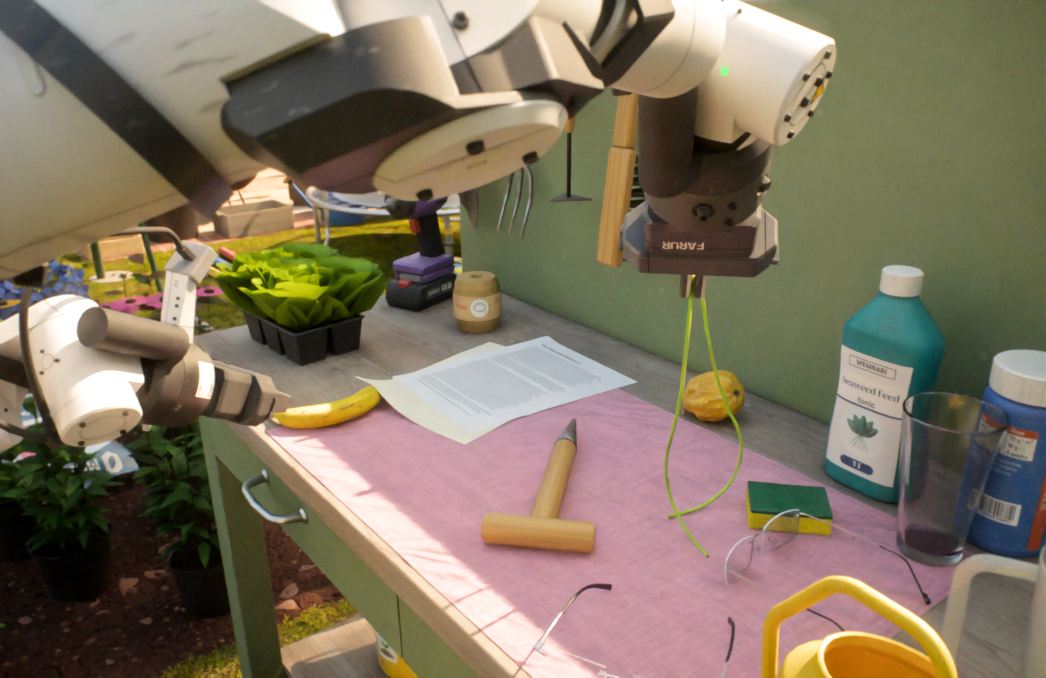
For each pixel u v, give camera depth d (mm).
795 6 990
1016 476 795
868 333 878
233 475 1431
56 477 2049
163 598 2139
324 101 272
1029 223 844
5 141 278
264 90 275
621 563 822
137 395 774
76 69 264
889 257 970
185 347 783
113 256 5095
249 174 320
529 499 930
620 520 890
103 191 295
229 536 1460
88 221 309
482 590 785
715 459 1008
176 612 2087
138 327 731
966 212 890
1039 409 771
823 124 997
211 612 2061
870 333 876
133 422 746
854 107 961
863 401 905
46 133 277
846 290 1024
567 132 1277
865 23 928
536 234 1483
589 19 329
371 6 294
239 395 879
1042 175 824
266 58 270
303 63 273
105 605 2119
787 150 1043
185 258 820
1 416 743
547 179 1423
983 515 828
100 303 4290
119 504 2555
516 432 1077
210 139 287
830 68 513
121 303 1771
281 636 1994
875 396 892
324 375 1255
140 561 2280
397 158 300
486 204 1582
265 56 269
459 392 1186
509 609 760
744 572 806
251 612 1531
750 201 596
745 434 1069
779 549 840
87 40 268
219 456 1375
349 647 1654
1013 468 794
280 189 7018
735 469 908
